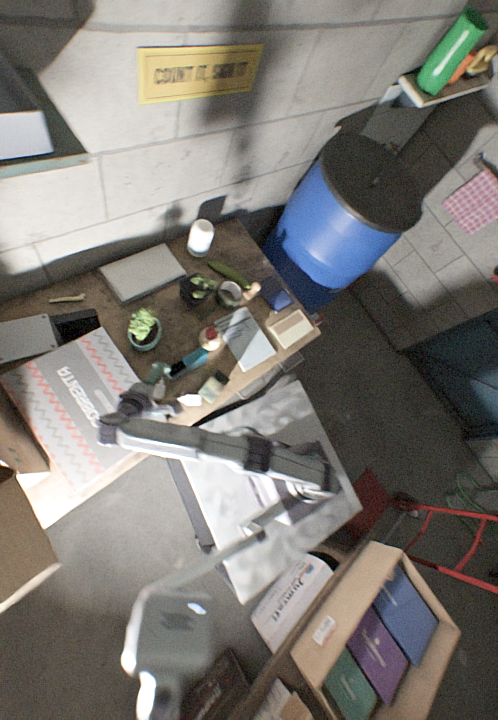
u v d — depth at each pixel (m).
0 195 0.639
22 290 0.906
